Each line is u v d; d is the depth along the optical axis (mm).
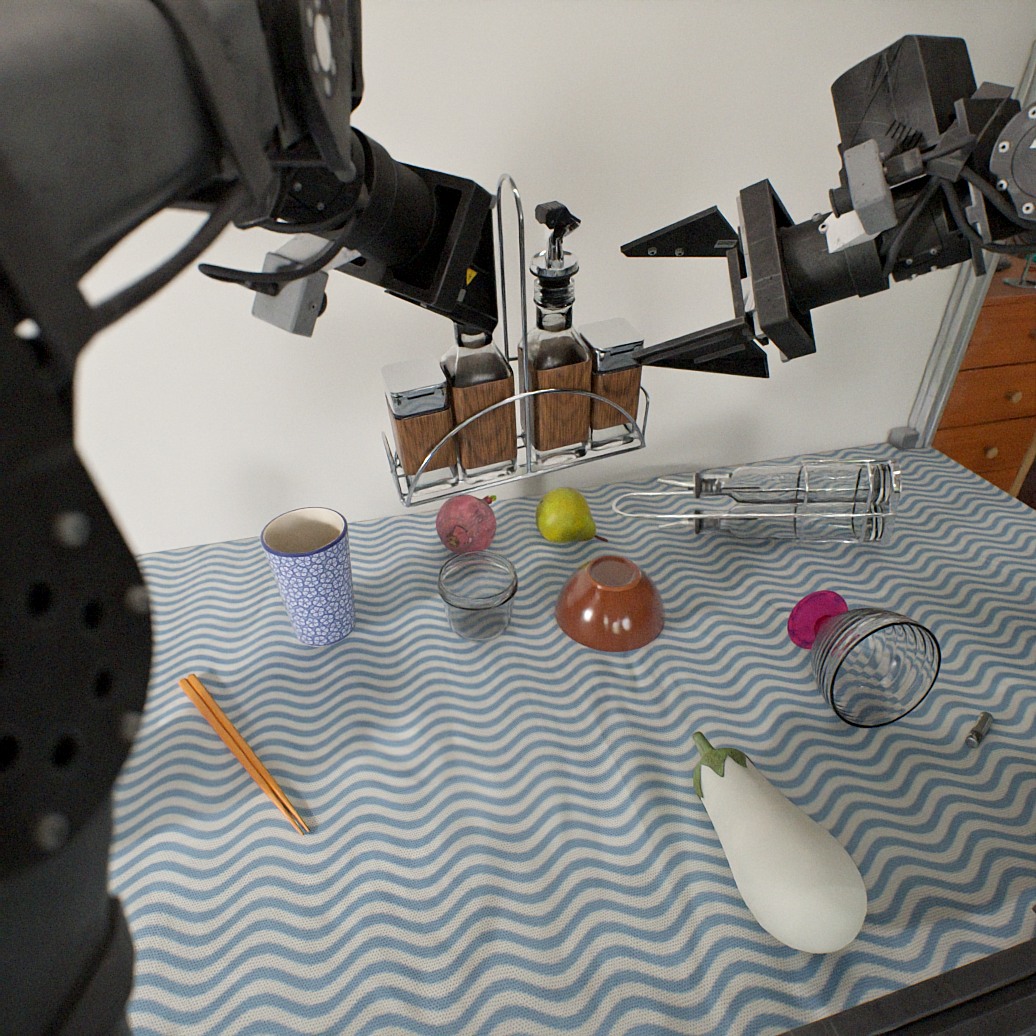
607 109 693
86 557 117
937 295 929
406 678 655
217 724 601
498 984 434
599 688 643
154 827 526
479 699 633
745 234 440
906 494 929
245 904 476
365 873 495
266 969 441
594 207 743
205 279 680
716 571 790
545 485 929
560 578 782
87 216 140
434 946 453
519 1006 423
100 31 144
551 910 473
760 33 691
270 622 722
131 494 781
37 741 105
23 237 114
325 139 273
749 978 435
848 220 395
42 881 122
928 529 858
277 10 231
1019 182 341
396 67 626
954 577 777
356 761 577
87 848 135
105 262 648
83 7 143
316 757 580
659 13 657
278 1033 411
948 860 499
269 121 226
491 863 501
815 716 613
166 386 726
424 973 439
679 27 668
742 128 738
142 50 158
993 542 834
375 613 733
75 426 139
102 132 143
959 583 768
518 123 678
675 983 433
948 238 381
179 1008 422
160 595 760
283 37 234
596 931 461
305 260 350
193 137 182
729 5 669
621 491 940
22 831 102
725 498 923
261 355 735
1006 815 528
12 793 100
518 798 546
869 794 546
